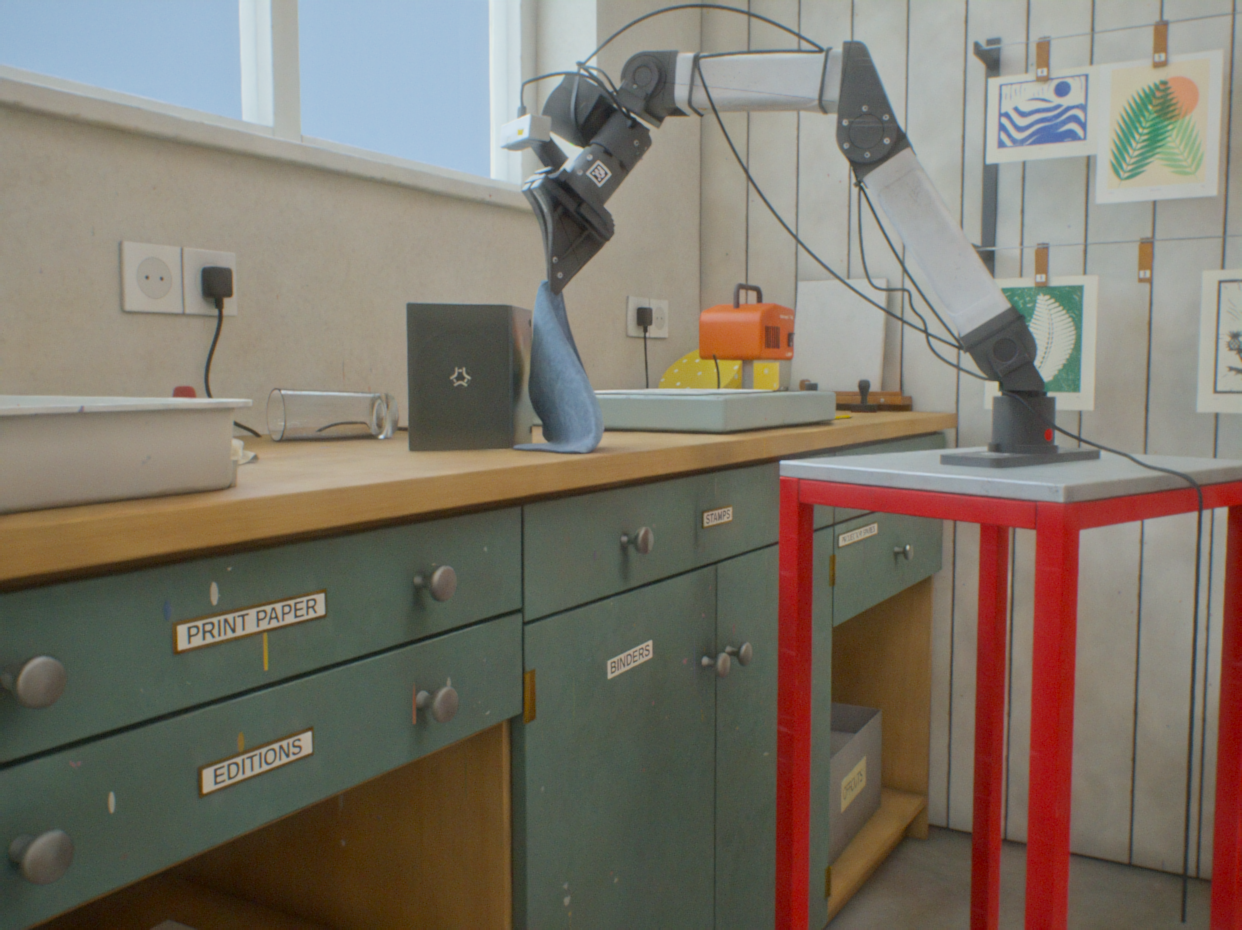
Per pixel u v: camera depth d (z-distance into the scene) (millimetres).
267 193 1588
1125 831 2314
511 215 2069
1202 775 2238
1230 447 2170
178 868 1392
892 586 2109
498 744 1129
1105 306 2262
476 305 1249
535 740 1140
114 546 704
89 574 728
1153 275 2216
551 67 2340
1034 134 2183
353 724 919
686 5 1207
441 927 1184
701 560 1437
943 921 2085
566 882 1200
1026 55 2306
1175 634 2241
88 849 721
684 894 1436
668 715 1379
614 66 2346
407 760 977
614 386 2399
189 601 779
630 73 1264
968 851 2389
